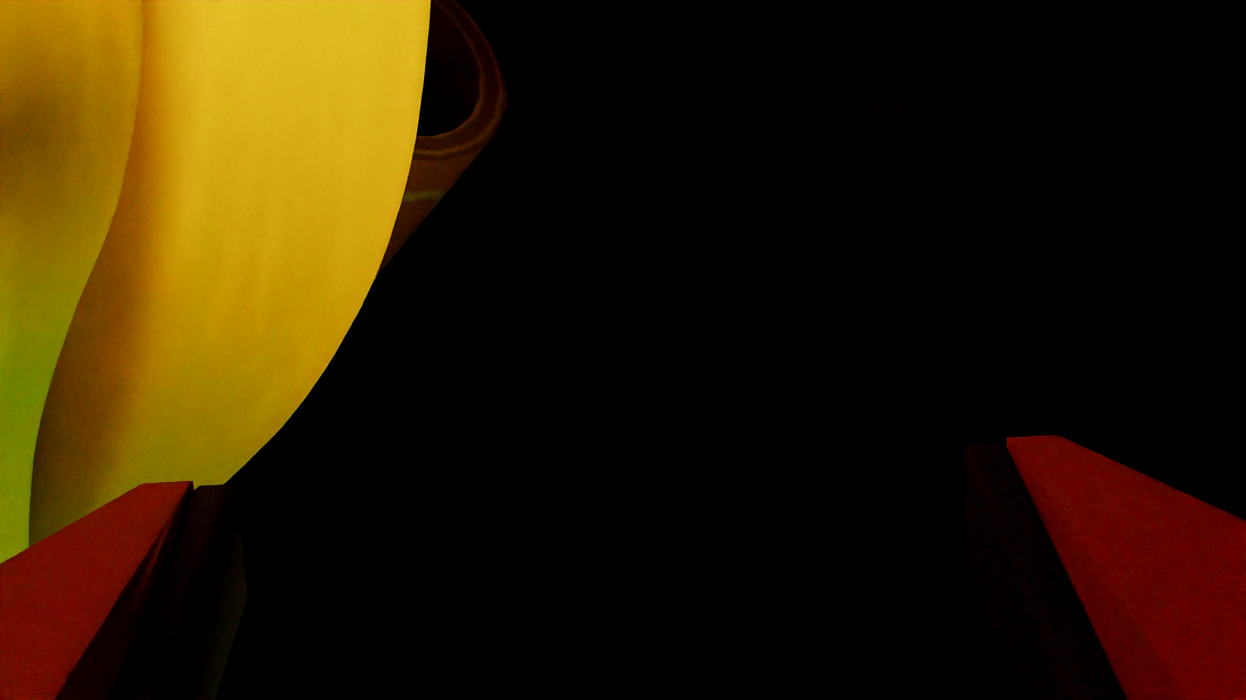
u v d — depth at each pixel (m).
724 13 0.460
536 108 0.424
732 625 0.640
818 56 0.493
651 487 0.654
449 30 0.414
